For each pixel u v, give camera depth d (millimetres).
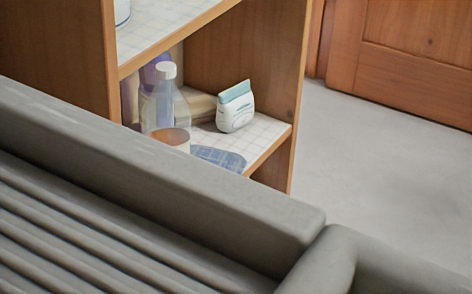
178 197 664
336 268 580
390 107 2417
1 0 901
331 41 2389
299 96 1472
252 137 1461
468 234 1911
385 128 2311
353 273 596
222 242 662
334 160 2157
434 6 2157
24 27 903
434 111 2326
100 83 877
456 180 2102
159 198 680
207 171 672
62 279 636
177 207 672
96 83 881
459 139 2278
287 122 1511
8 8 901
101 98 890
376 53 2326
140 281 633
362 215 1956
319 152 2187
